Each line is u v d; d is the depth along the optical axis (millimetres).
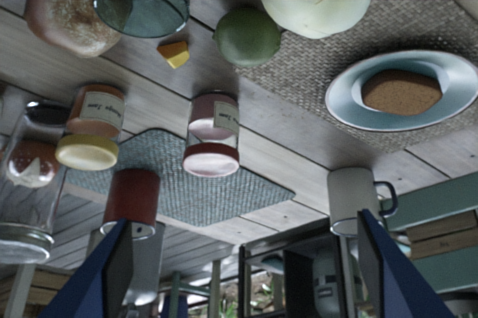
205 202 929
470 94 629
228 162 610
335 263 2877
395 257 160
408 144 762
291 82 632
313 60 597
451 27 553
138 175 807
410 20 543
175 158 791
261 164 820
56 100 665
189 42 575
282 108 688
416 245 2709
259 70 612
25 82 632
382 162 818
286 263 3141
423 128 725
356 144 770
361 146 775
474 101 637
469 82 612
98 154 588
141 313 4113
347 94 641
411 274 151
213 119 619
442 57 573
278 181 872
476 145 774
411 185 888
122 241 179
